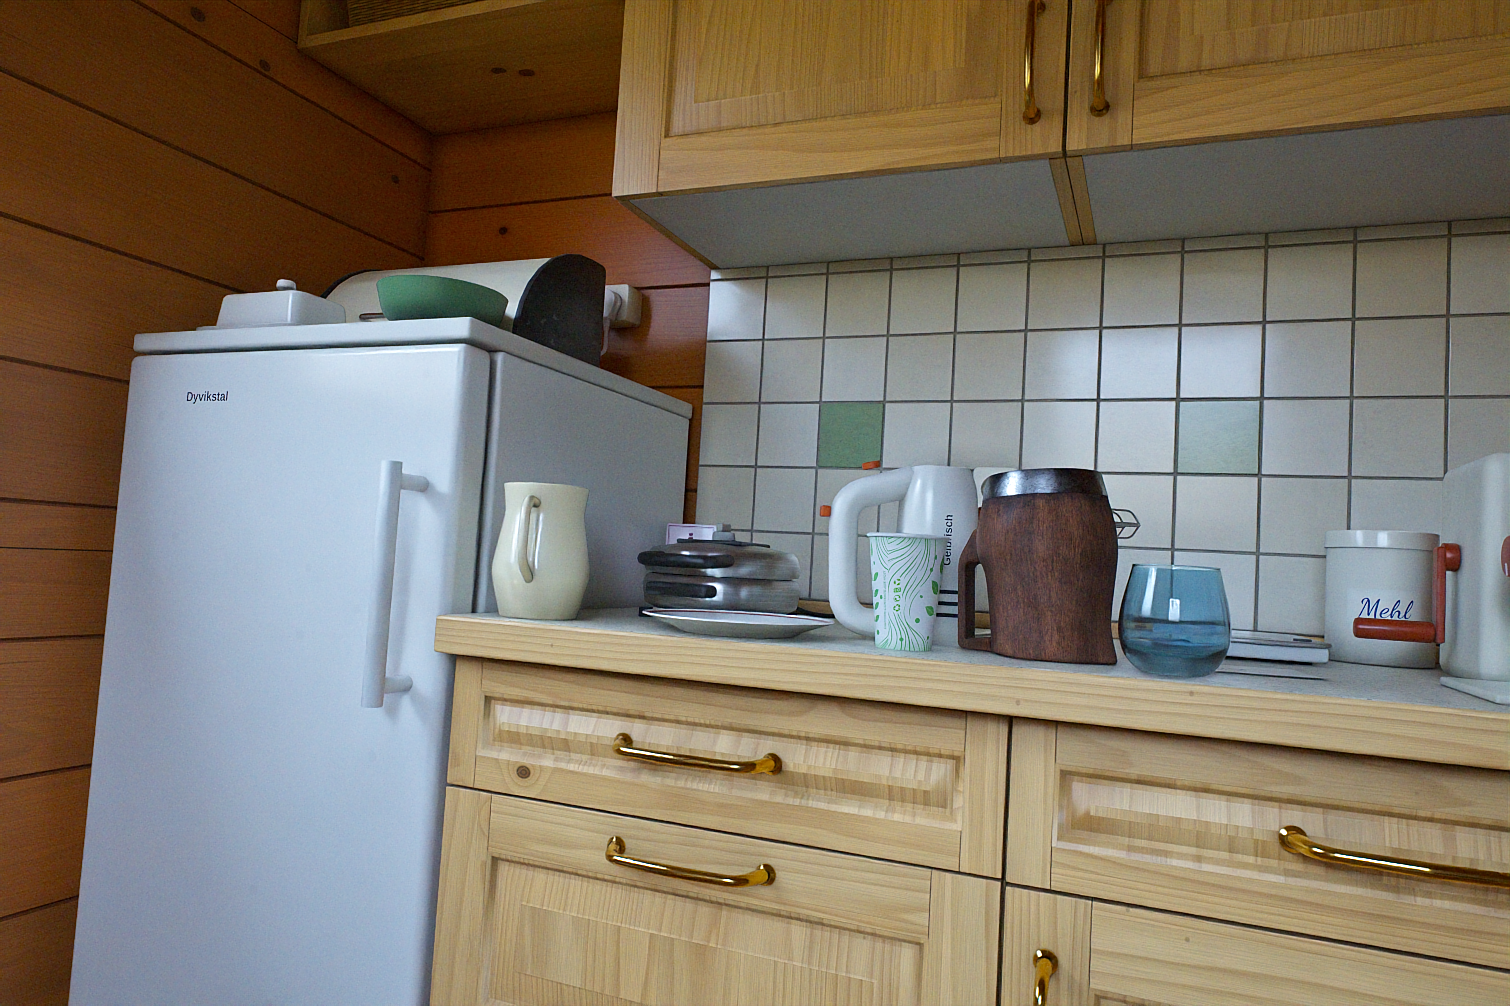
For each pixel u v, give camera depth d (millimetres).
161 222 1387
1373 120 1000
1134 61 1091
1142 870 797
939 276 1488
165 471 1250
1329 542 1161
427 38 1529
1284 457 1293
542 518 1049
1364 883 743
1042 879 825
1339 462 1269
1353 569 1126
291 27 1580
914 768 877
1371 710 716
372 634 1026
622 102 1341
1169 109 1073
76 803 1302
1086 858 813
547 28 1479
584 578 1073
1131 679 780
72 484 1284
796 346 1567
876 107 1210
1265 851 769
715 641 918
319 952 1096
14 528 1221
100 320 1311
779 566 1195
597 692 999
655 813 964
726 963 925
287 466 1171
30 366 1232
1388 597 1101
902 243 1454
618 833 978
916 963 866
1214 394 1331
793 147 1240
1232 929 769
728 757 941
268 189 1552
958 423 1459
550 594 1043
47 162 1243
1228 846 780
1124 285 1386
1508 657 873
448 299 1170
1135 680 778
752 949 918
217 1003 1147
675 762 909
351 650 1113
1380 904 734
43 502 1254
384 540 1032
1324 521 1270
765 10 1271
